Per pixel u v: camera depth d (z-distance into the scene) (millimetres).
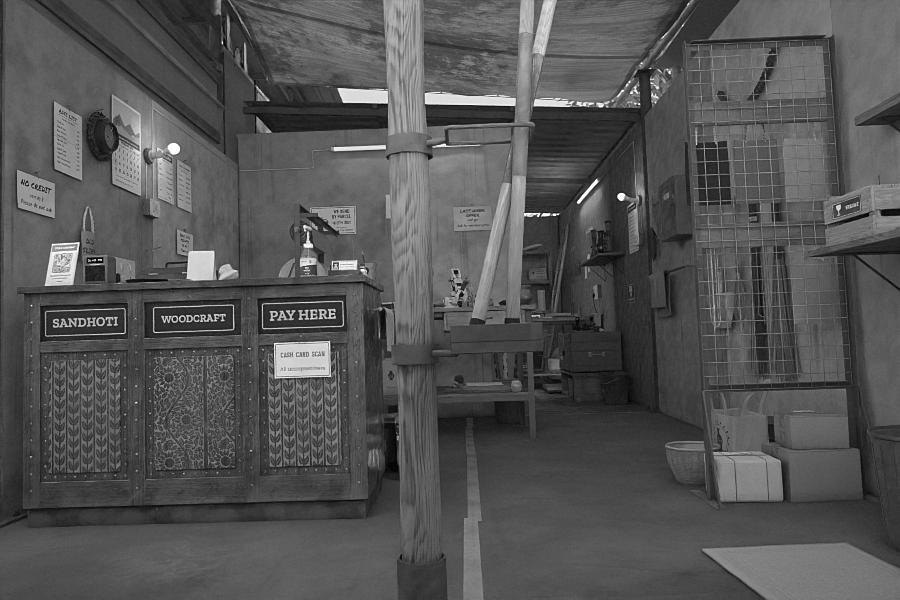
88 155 3134
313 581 1739
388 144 1269
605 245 6146
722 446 2702
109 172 3318
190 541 2128
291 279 2353
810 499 2356
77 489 2349
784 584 1586
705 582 1643
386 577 1750
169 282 2362
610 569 1754
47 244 2799
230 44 5578
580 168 7170
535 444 3766
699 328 2456
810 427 2396
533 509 2377
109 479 2357
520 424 4559
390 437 2958
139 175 3616
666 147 4660
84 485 2349
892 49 2228
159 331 2384
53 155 2862
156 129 3855
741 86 3409
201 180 4507
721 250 3743
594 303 7377
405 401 1234
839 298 2591
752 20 3259
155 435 2356
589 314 7688
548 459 3307
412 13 1273
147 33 3791
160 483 2343
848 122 2492
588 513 2301
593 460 3243
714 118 2517
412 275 1240
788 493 2374
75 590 1730
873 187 1970
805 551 1812
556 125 5808
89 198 3130
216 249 4740
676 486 2652
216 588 1712
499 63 5097
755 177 2549
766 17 3113
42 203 2762
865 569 1666
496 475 2972
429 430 1232
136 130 3599
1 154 2556
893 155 2241
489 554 1906
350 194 5242
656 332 5054
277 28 5304
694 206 2470
